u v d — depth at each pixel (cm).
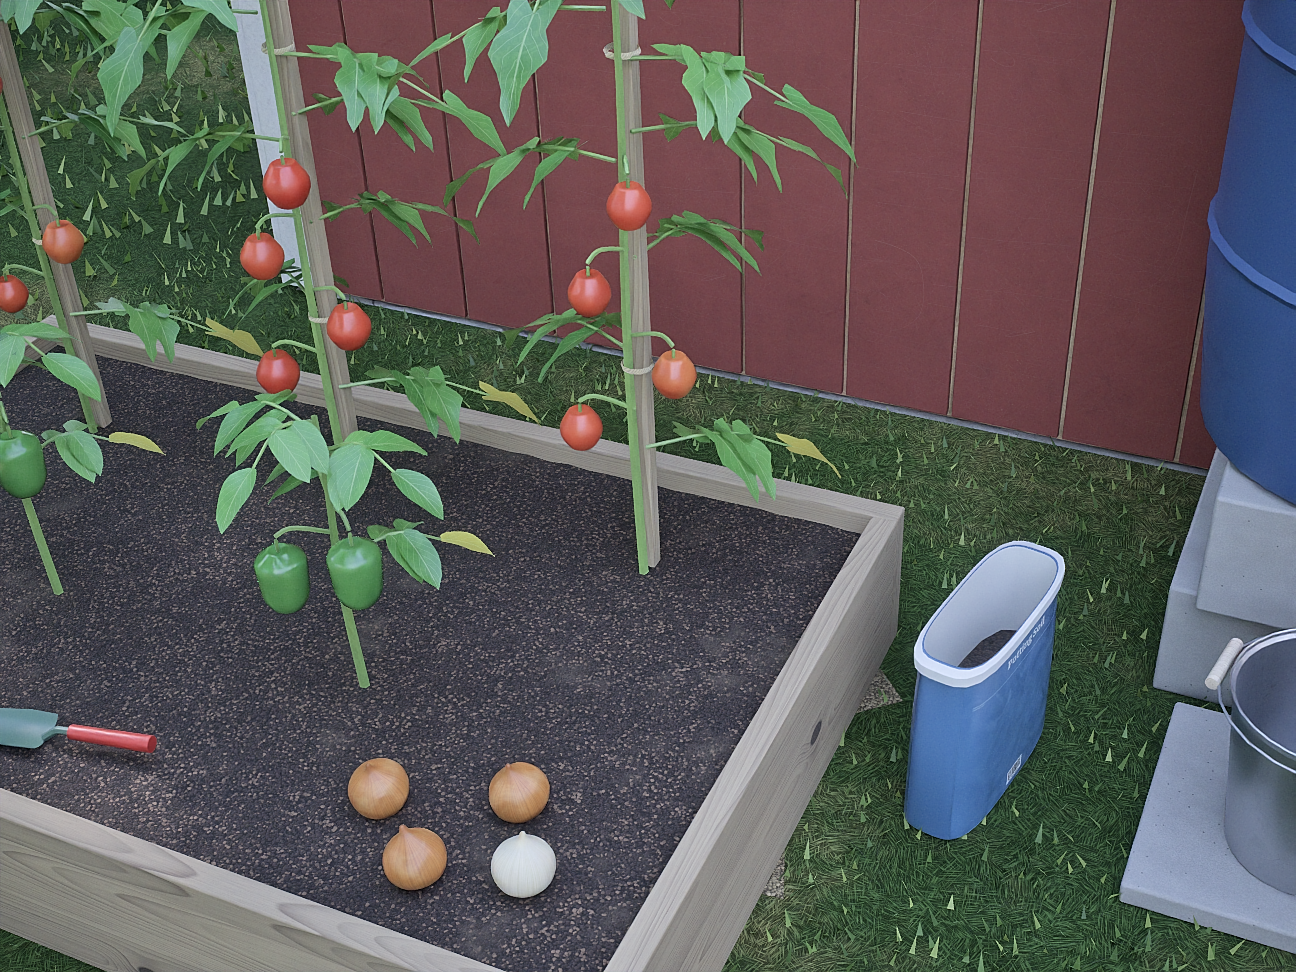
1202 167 259.8
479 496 256.5
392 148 325.6
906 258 290.5
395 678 222.9
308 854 197.6
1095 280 277.7
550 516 251.5
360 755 211.3
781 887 217.1
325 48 216.7
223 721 217.1
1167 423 286.4
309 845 199.1
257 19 320.2
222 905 188.7
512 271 329.4
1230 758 208.9
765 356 314.6
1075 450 296.6
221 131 229.2
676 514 250.7
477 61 306.2
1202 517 247.4
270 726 216.2
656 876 193.1
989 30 262.4
